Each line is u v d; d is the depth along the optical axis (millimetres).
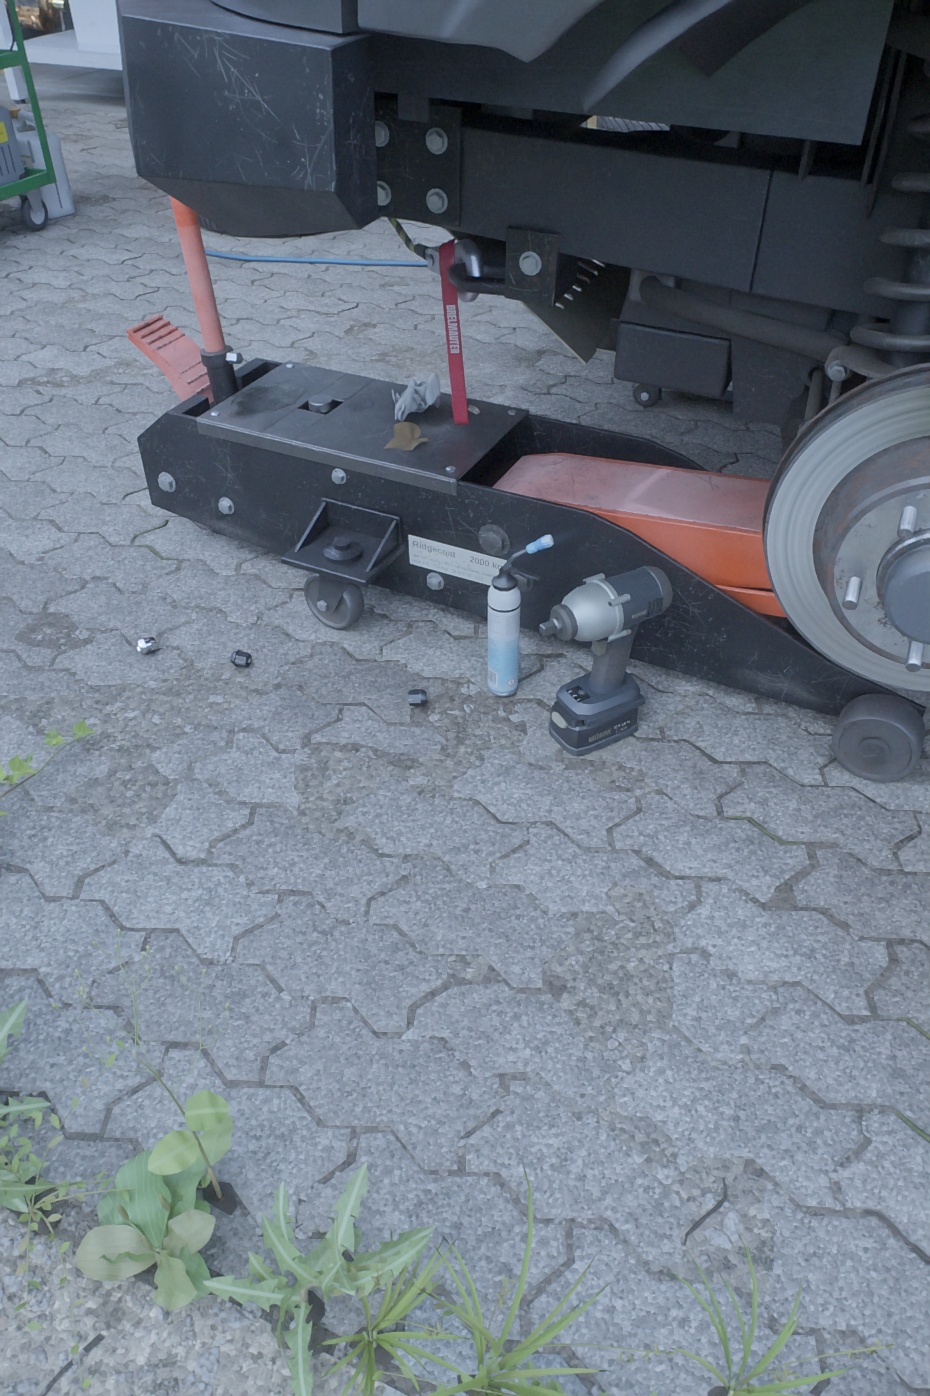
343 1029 1132
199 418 1665
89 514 1971
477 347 2579
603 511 1484
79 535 1918
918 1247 959
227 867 1308
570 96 1078
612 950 1209
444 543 1589
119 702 1552
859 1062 1099
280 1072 1093
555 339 2616
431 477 1523
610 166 1262
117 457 2148
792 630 1593
